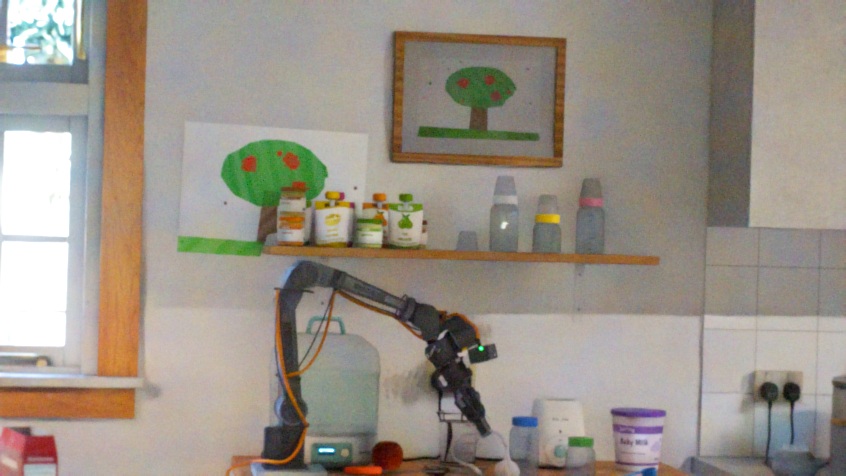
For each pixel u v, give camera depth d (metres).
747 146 4.714
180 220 4.844
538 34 4.960
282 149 4.876
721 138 4.919
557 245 4.971
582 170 4.977
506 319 4.955
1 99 4.786
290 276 4.443
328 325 4.566
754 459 4.987
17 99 4.791
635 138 4.995
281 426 4.458
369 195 4.907
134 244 4.814
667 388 5.011
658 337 5.007
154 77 4.835
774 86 4.698
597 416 4.988
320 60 4.888
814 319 5.052
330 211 4.755
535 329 4.965
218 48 4.855
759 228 5.025
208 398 4.859
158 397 4.843
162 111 4.838
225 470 4.866
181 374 4.850
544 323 4.968
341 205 4.764
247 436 4.872
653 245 5.003
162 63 4.837
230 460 4.867
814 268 5.051
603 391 4.989
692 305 5.018
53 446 3.783
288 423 4.444
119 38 4.805
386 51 4.910
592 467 4.808
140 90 4.813
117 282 4.810
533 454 4.757
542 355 4.968
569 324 4.976
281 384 4.348
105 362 4.808
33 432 3.937
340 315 4.900
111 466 4.830
